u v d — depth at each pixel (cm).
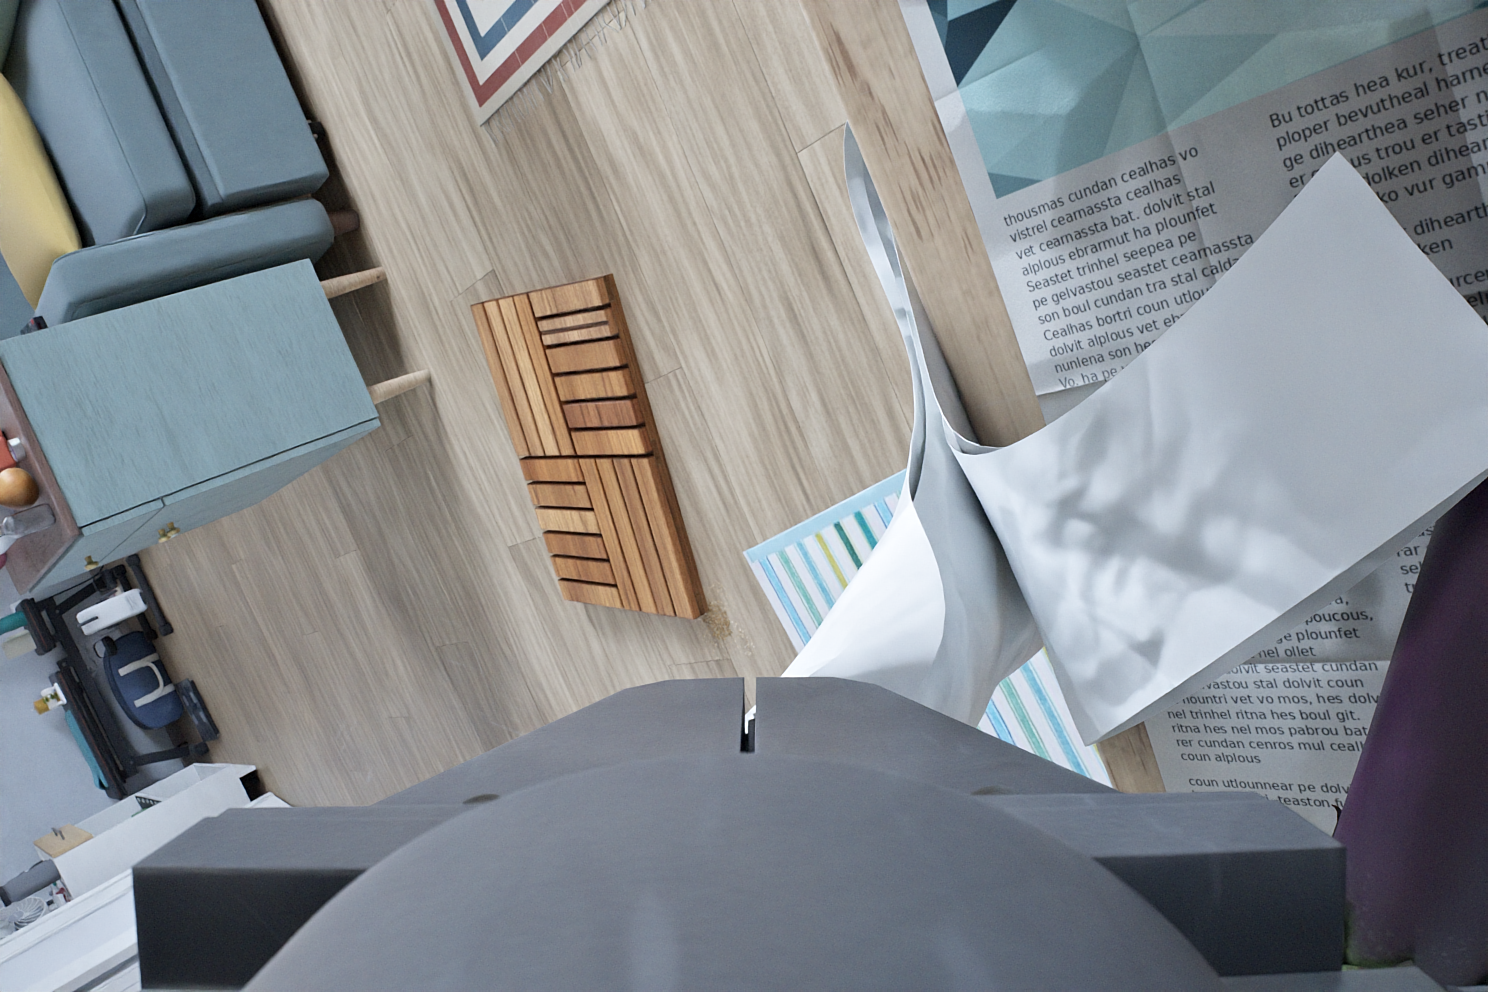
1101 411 19.3
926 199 23.4
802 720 12.2
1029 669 148.6
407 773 334.2
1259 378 16.6
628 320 180.6
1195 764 23.8
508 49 175.4
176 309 199.0
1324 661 20.9
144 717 511.1
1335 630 20.5
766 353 161.6
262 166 211.9
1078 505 20.4
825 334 152.3
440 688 291.3
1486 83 15.7
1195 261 19.8
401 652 300.9
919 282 24.3
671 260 168.2
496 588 247.6
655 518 189.0
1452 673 15.4
